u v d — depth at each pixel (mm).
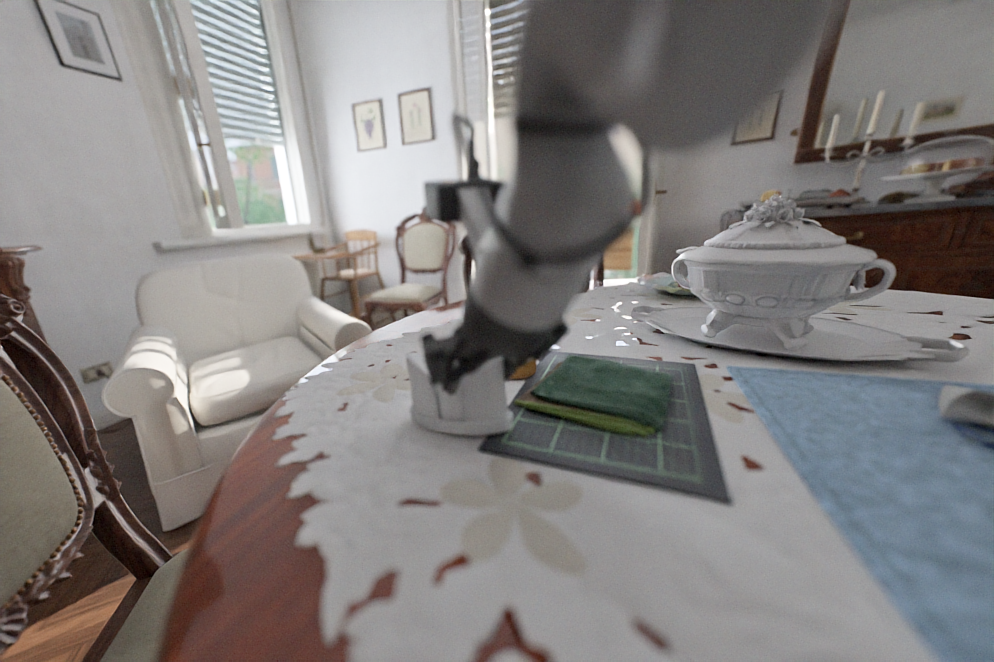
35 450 567
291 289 2129
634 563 269
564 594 250
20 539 512
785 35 114
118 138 2149
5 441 535
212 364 1719
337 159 3347
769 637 224
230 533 318
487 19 2525
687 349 638
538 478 359
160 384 1289
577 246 203
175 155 2393
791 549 276
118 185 2154
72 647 1047
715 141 142
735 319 649
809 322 696
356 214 3422
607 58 133
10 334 599
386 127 3077
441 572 271
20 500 526
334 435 450
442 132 2902
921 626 228
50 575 538
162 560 699
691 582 255
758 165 2212
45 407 608
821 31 121
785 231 580
